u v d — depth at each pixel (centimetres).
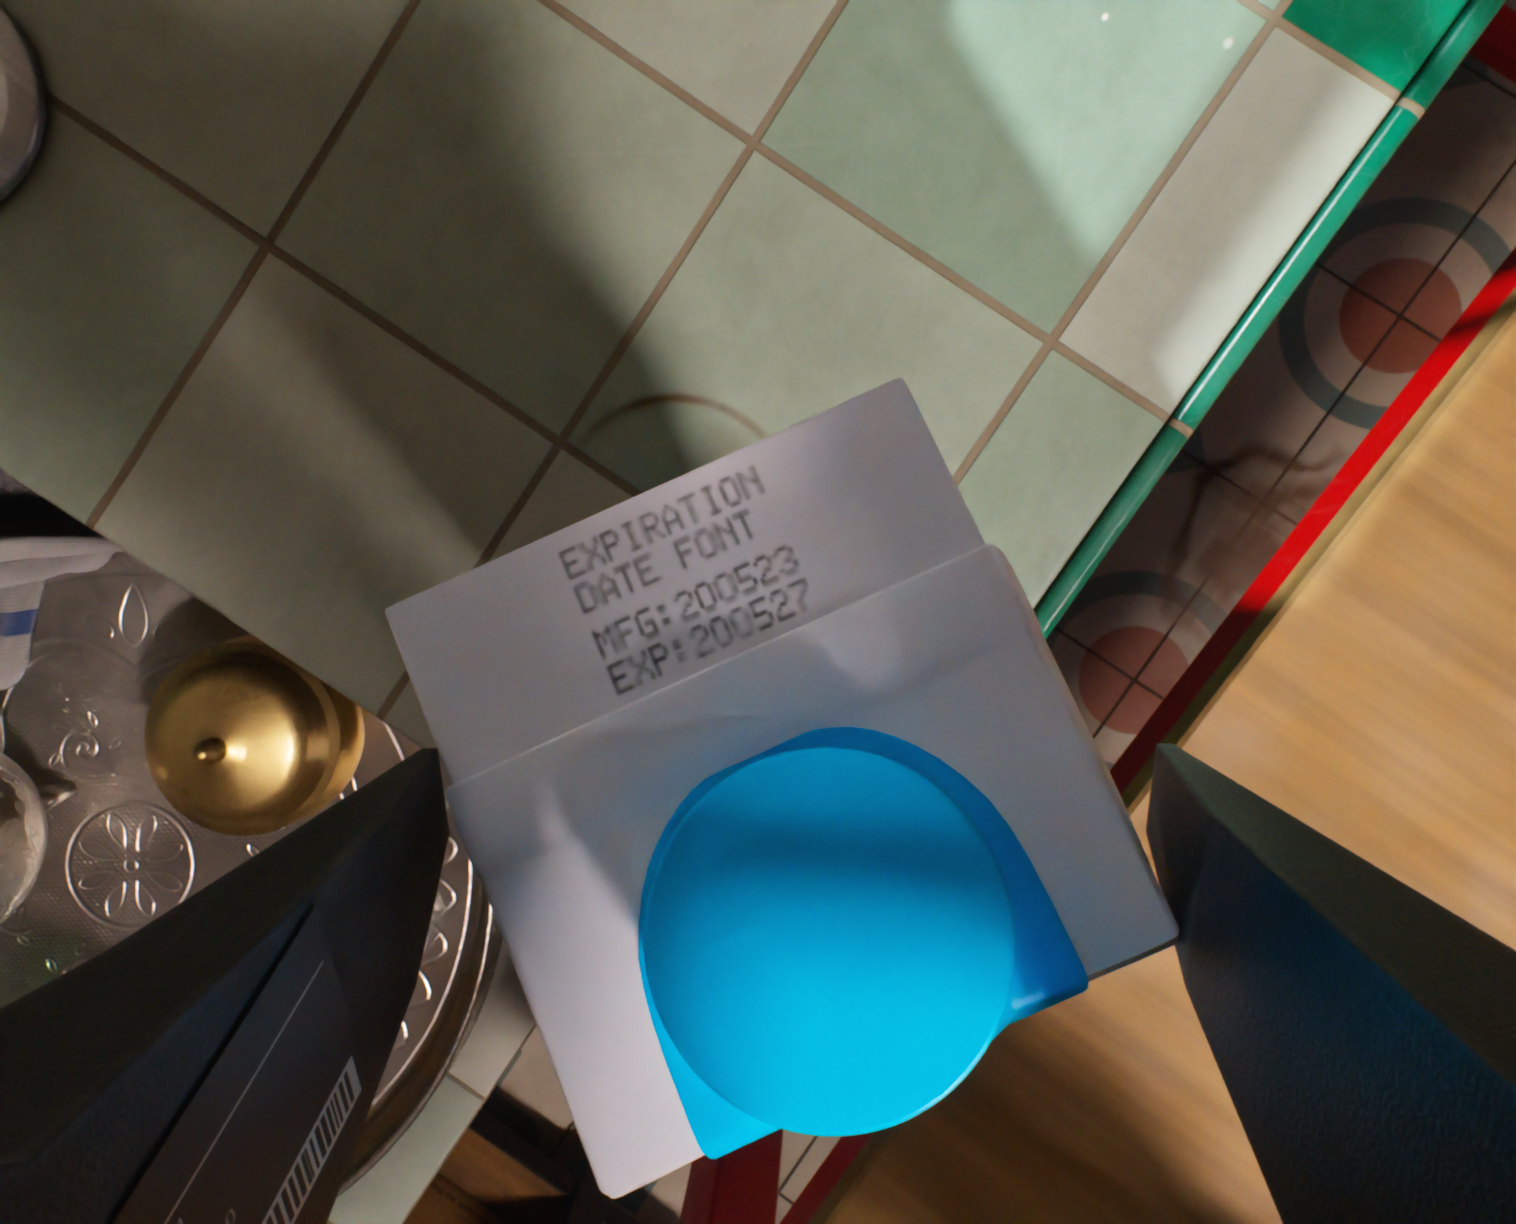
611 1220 115.0
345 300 37.2
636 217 36.5
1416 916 9.2
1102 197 35.7
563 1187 115.0
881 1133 40.3
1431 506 37.6
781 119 36.1
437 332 37.1
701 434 36.7
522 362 37.0
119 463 37.9
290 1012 9.5
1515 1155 7.4
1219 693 38.3
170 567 38.0
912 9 35.7
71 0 37.3
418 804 11.8
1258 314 35.6
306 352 37.4
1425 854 38.1
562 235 36.7
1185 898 11.4
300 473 37.6
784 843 10.4
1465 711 37.8
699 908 10.4
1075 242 35.8
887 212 36.1
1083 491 36.1
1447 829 38.0
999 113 35.7
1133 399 35.9
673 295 36.6
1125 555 120.7
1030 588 36.3
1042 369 36.0
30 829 64.6
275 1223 9.6
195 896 9.8
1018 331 36.0
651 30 36.2
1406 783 38.0
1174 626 120.8
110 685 69.2
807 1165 125.8
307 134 37.0
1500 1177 7.6
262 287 37.4
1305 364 118.8
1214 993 11.0
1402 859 38.2
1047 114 35.6
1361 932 8.9
